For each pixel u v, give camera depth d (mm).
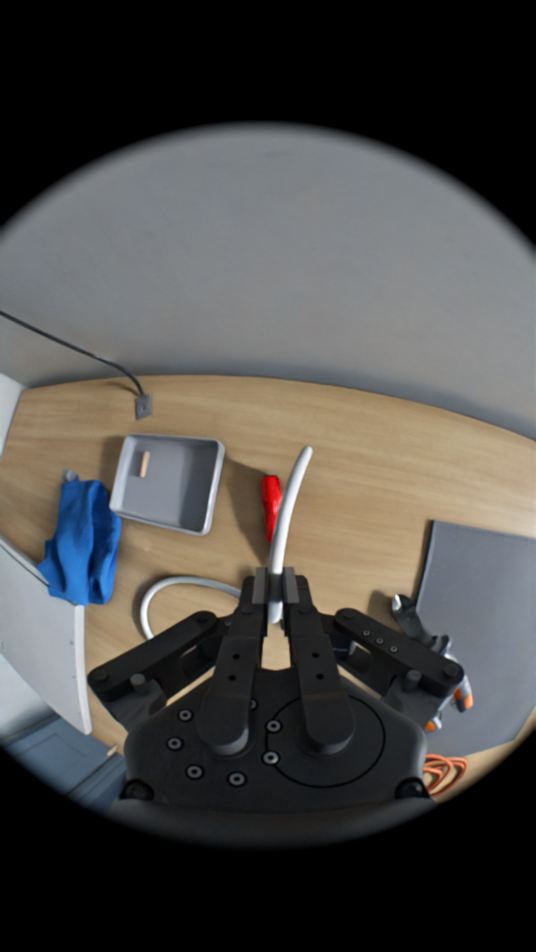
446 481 225
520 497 201
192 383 297
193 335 246
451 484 224
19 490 345
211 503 253
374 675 74
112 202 77
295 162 56
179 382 301
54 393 361
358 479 244
